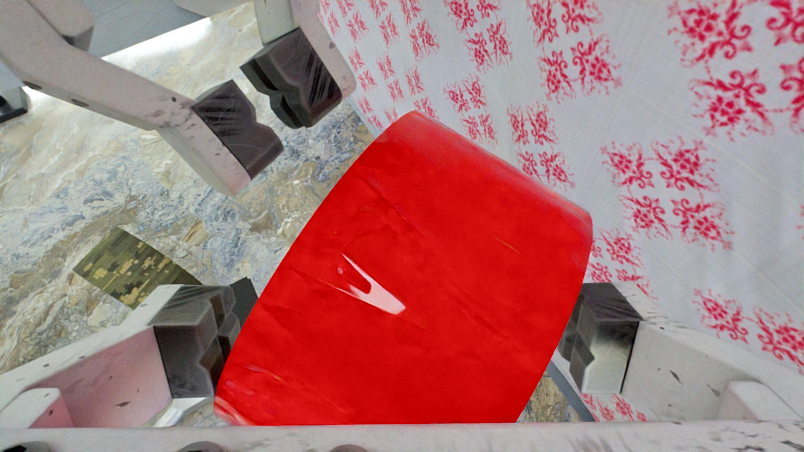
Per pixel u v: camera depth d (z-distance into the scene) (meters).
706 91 0.160
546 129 0.249
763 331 0.191
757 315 0.190
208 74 0.702
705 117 0.165
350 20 0.484
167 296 0.089
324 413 0.081
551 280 0.083
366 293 0.078
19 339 0.490
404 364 0.077
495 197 0.091
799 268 0.164
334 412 0.080
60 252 0.546
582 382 0.087
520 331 0.078
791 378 0.065
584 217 0.100
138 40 1.953
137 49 0.749
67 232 0.561
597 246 0.268
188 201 0.573
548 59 0.221
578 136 0.228
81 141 0.644
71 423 0.064
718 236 0.189
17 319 0.503
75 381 0.070
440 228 0.083
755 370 0.067
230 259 0.524
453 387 0.076
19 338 0.491
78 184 0.602
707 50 0.151
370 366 0.077
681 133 0.178
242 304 0.492
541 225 0.090
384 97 0.529
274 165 0.594
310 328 0.078
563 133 0.237
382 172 0.086
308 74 0.091
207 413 0.435
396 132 0.094
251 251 0.527
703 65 0.155
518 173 0.105
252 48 0.728
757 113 0.149
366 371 0.078
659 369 0.079
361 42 0.493
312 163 0.591
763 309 0.186
